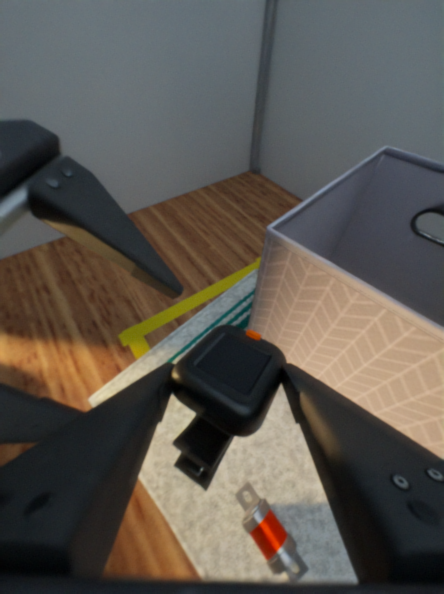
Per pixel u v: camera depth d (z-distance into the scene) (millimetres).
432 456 59
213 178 787
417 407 228
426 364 195
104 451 61
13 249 584
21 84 420
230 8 520
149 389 93
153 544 297
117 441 65
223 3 507
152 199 710
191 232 650
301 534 301
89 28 423
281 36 575
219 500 319
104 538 53
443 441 229
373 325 211
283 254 241
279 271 260
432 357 188
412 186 357
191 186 758
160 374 106
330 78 532
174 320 487
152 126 583
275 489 327
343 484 58
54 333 466
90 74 462
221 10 513
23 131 103
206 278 554
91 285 538
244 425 92
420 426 240
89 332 468
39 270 562
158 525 307
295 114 637
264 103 693
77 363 432
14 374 419
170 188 720
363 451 60
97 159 561
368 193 405
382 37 435
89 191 115
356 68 487
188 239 633
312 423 79
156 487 327
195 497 321
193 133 652
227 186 790
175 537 301
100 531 52
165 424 372
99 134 532
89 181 116
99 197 117
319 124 598
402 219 390
